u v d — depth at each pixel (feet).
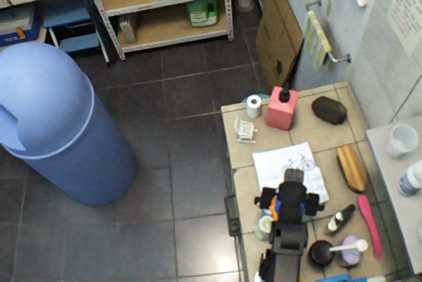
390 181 1.854
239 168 3.195
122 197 5.819
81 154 4.490
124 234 5.313
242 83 6.936
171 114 6.840
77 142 4.325
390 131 2.090
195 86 7.175
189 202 5.486
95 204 5.738
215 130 6.355
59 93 3.994
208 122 6.513
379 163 1.965
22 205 6.051
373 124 2.927
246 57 7.364
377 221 2.426
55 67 4.140
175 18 8.125
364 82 3.072
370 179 2.715
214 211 5.267
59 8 7.794
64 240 5.414
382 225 2.385
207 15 7.560
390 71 2.533
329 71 4.122
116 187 5.571
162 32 7.913
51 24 7.475
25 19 7.551
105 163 5.023
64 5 7.827
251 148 3.312
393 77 2.490
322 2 4.032
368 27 2.859
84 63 8.363
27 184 6.366
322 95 3.496
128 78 7.742
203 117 6.617
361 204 2.524
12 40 7.784
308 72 5.056
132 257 4.994
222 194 5.446
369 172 2.765
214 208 5.304
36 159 4.159
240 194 3.006
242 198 2.972
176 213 5.397
